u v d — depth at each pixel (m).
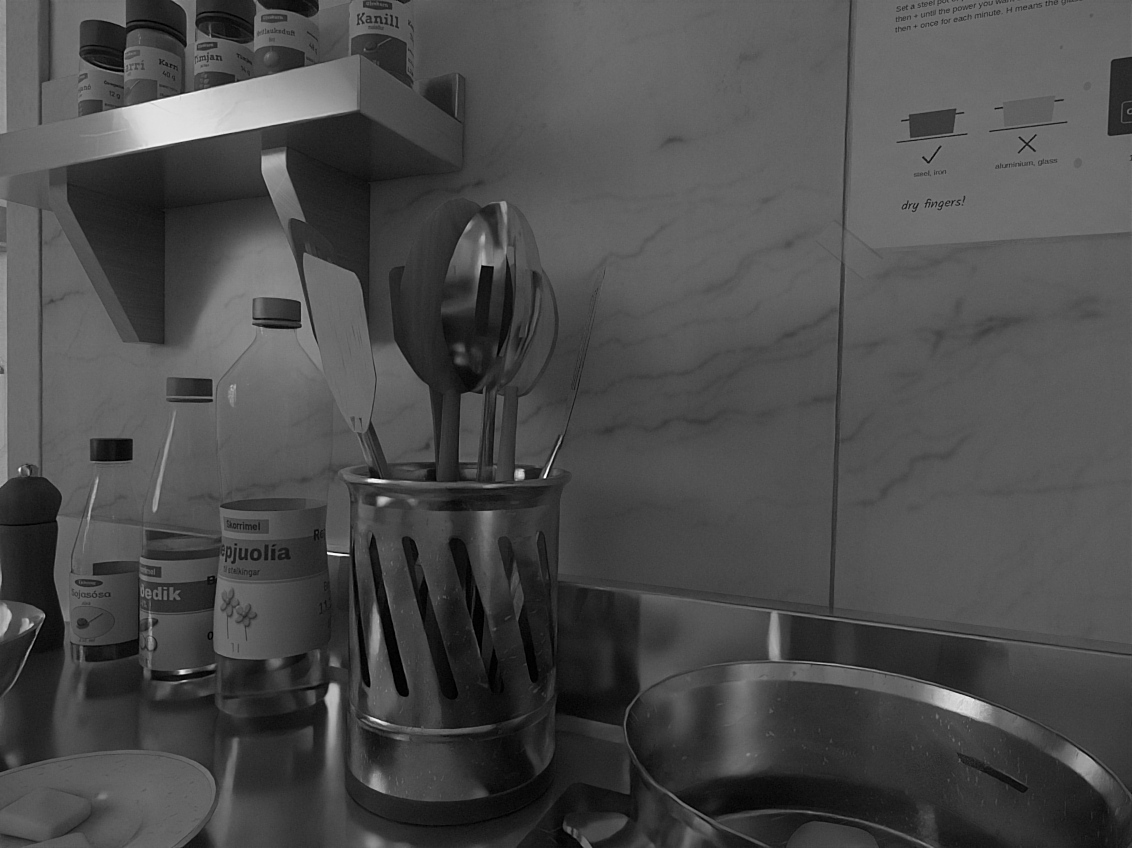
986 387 0.413
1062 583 0.400
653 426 0.494
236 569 0.488
